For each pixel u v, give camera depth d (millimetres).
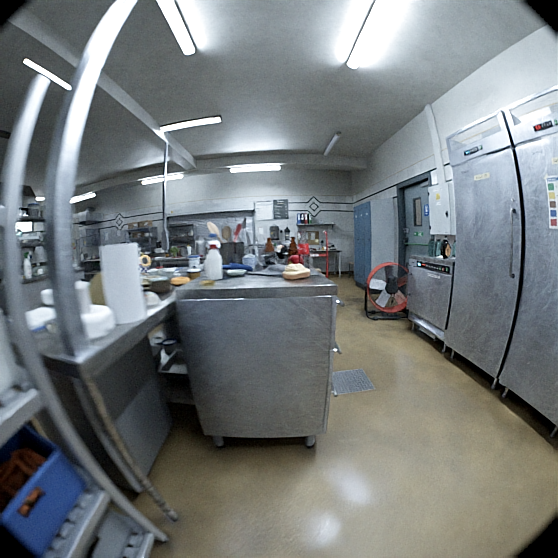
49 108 1387
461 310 1463
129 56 1258
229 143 4229
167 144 3366
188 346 841
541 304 673
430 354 1770
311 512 582
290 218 6520
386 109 2687
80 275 2217
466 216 1350
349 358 1929
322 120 3318
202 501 623
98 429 491
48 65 638
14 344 318
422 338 2124
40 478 138
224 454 935
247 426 907
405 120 2904
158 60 1486
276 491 710
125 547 214
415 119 2731
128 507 315
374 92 2292
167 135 3310
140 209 6406
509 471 368
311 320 826
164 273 1670
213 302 813
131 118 2273
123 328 532
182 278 1151
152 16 827
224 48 1529
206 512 566
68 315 324
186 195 6382
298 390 875
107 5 452
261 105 2838
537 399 549
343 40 1388
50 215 288
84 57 224
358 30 1197
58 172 275
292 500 655
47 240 295
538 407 517
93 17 501
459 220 1441
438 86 1748
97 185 5026
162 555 286
